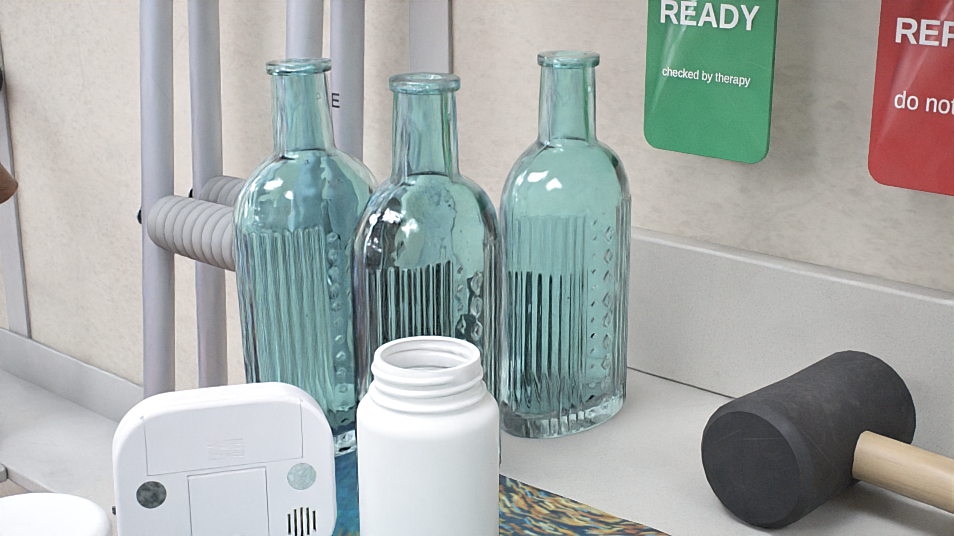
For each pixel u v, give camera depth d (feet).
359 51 2.429
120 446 1.482
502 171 2.400
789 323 2.009
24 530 0.746
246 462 1.526
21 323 3.683
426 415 1.427
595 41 2.202
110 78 3.165
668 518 1.725
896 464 1.653
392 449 1.429
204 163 2.753
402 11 2.481
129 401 3.366
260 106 2.816
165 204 2.570
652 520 1.720
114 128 3.199
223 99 2.895
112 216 3.287
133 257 3.263
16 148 3.526
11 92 3.483
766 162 2.037
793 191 2.017
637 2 2.131
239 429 1.513
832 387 1.726
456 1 2.387
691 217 2.150
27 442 3.312
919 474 1.632
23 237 3.601
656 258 2.148
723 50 1.905
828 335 1.969
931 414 1.886
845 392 1.725
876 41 1.879
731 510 1.708
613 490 1.803
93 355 3.488
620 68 2.180
